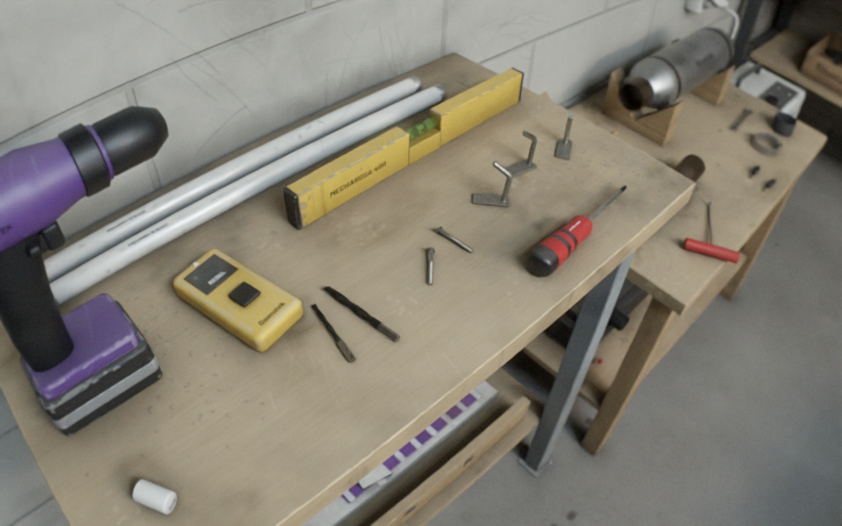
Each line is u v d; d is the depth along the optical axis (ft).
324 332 1.995
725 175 3.944
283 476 1.657
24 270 1.369
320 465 1.684
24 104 1.854
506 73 2.803
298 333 1.990
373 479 3.757
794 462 4.571
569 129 2.649
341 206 2.401
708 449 4.695
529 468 4.608
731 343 5.425
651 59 3.976
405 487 3.838
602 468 4.612
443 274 2.171
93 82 2.001
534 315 2.054
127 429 1.732
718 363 5.274
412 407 1.816
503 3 3.316
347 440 1.739
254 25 2.342
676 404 4.993
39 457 1.646
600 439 4.495
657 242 3.481
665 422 4.878
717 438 4.760
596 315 3.211
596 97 4.534
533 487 4.514
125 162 1.409
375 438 1.745
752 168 4.017
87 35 1.881
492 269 2.191
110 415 1.760
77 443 1.688
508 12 3.394
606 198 2.466
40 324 1.486
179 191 2.335
